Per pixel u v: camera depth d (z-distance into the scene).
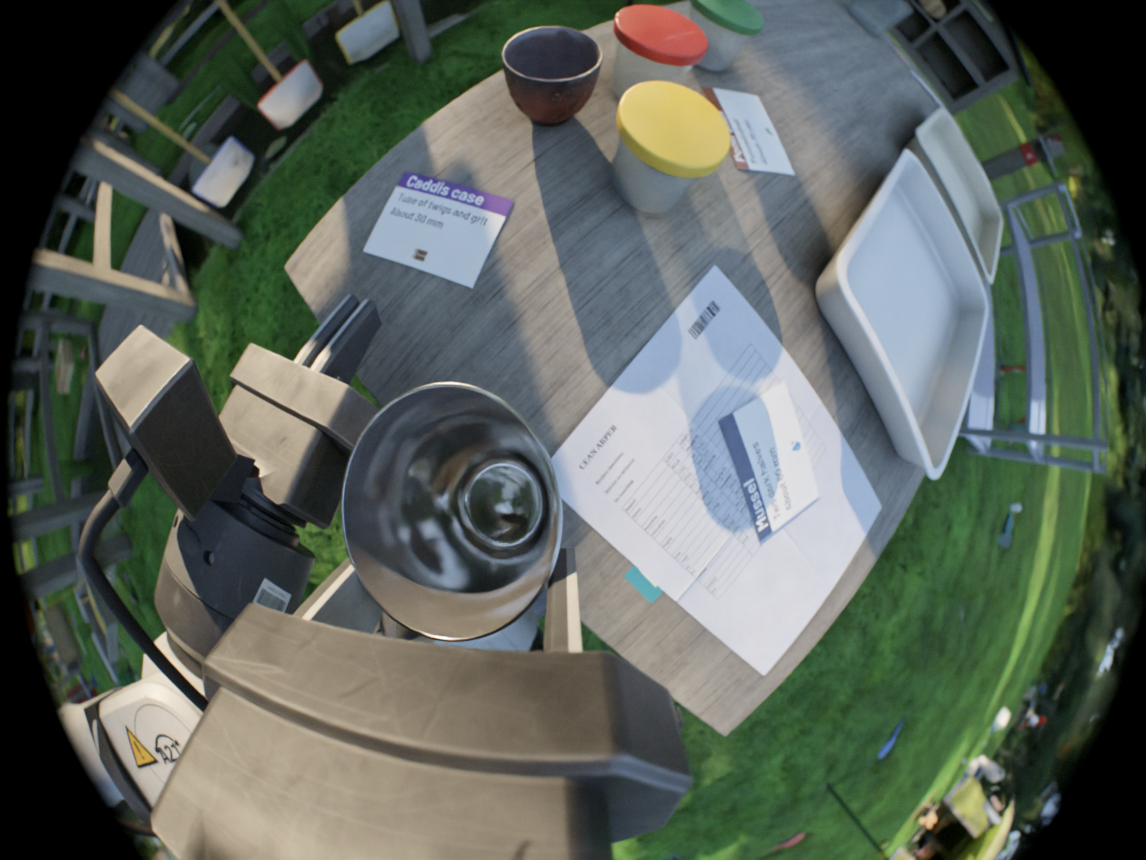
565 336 0.254
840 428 0.286
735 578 0.283
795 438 0.278
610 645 0.277
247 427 0.131
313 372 0.147
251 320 0.862
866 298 0.277
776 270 0.268
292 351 0.874
